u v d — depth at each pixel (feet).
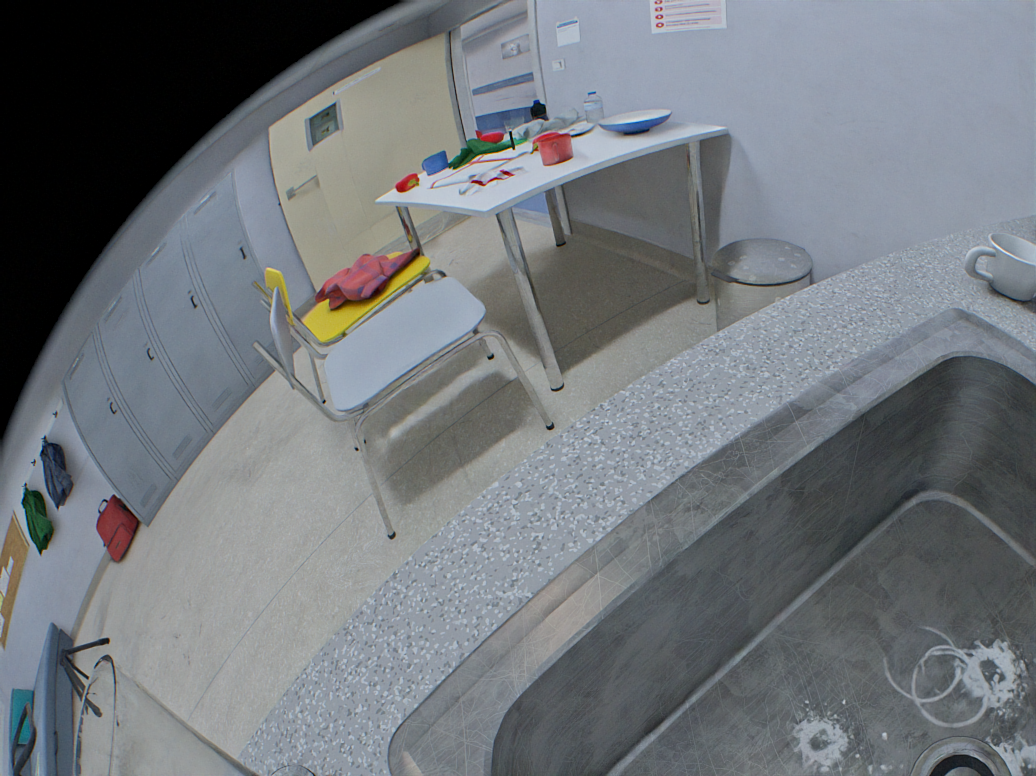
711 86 2.665
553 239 6.126
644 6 1.205
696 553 1.150
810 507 1.357
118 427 3.004
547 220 6.376
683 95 2.907
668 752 1.574
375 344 3.603
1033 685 1.610
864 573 1.712
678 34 1.853
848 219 3.596
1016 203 2.422
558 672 1.083
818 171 3.255
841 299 1.338
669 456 1.173
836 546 1.637
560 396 5.038
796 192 3.624
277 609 4.502
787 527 1.347
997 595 1.690
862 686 1.616
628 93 3.063
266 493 4.980
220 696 4.268
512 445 4.876
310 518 4.793
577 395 5.030
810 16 1.203
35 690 2.985
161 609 4.656
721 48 2.025
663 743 1.581
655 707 1.506
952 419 1.502
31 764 2.551
